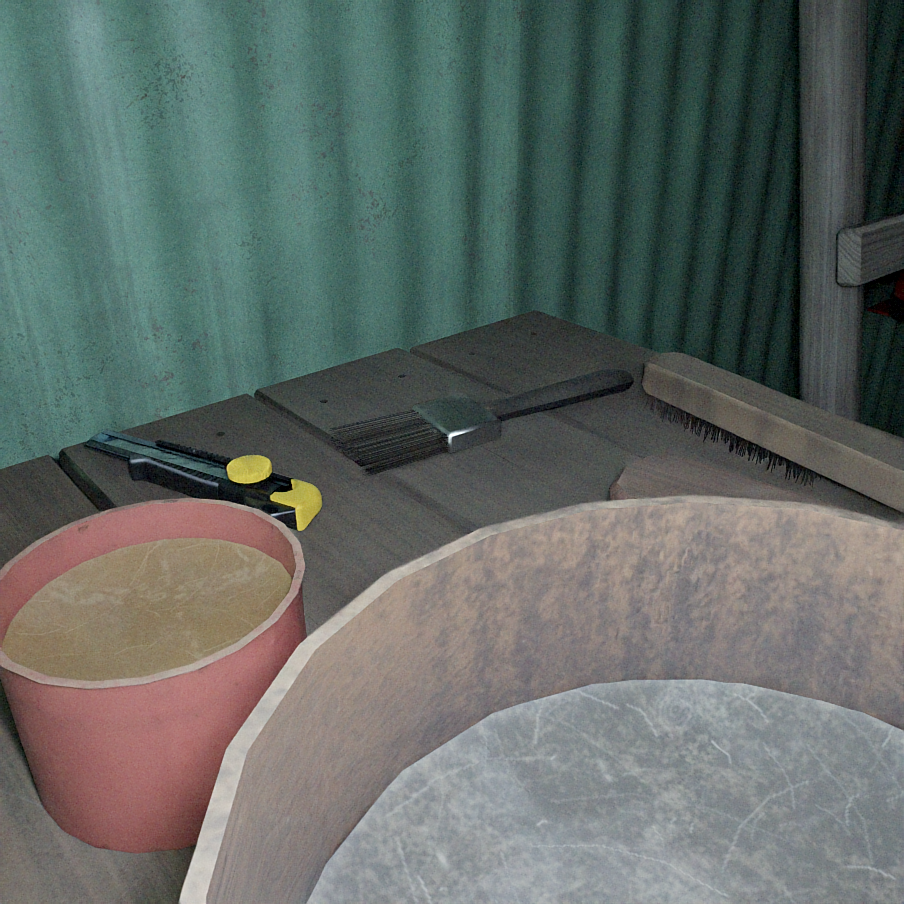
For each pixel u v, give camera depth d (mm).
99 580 324
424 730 175
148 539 337
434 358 657
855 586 176
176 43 625
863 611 177
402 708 167
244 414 570
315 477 496
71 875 273
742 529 177
